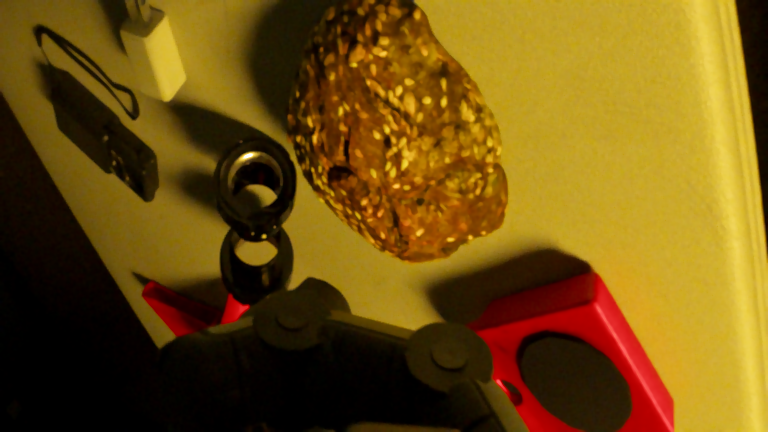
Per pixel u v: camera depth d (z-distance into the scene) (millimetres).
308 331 189
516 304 380
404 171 328
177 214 575
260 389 183
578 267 356
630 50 272
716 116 268
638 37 267
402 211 342
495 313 391
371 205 342
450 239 352
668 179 295
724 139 273
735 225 292
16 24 554
